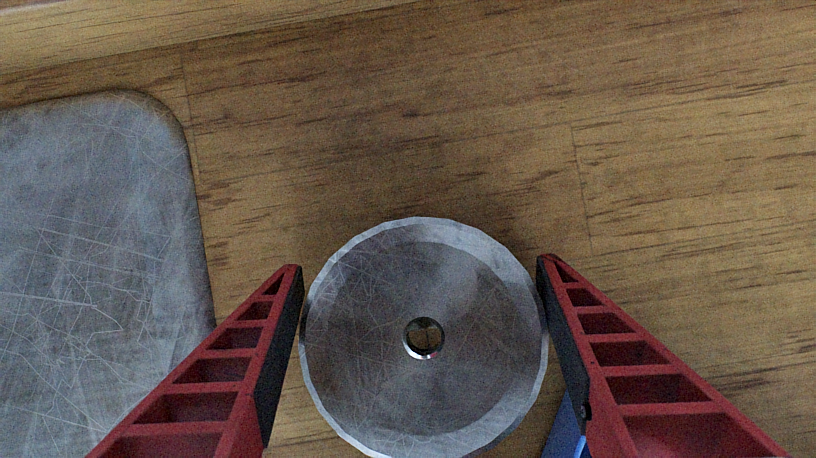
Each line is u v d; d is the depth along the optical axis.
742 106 0.206
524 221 0.207
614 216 0.206
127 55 0.212
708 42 0.206
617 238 0.206
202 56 0.211
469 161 0.208
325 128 0.210
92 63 0.212
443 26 0.209
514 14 0.208
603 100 0.207
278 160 0.210
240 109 0.211
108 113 0.207
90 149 0.209
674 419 0.129
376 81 0.209
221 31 0.205
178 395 0.141
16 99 0.213
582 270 0.206
